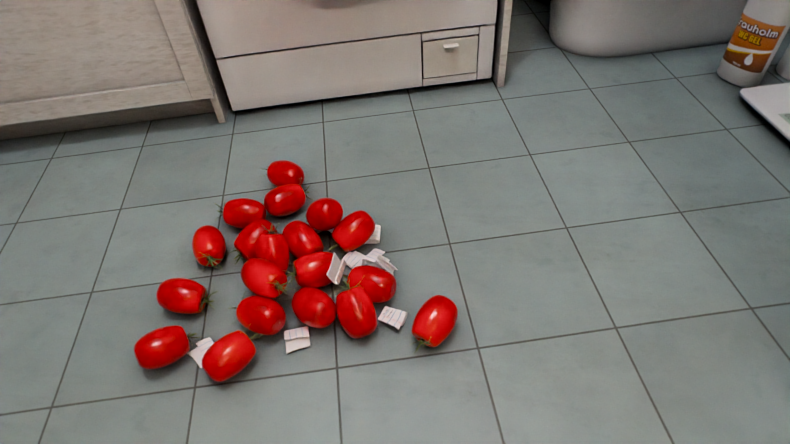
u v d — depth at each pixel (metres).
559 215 0.892
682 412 0.644
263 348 0.753
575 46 1.242
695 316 0.736
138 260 0.891
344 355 0.735
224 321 0.790
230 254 0.885
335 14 1.033
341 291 0.814
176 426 0.680
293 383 0.711
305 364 0.730
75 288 0.858
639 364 0.692
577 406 0.659
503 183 0.958
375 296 0.762
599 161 0.981
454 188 0.958
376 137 1.084
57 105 1.067
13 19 0.945
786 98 1.035
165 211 0.973
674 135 1.019
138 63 1.031
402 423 0.661
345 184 0.988
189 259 0.884
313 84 1.141
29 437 0.684
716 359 0.689
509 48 1.302
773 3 0.992
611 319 0.743
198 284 0.791
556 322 0.747
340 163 1.033
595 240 0.847
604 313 0.751
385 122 1.118
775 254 0.801
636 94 1.124
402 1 1.030
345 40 1.075
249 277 0.757
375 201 0.950
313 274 0.774
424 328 0.704
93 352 0.768
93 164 1.094
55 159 1.116
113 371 0.744
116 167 1.080
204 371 0.733
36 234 0.956
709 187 0.912
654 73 1.177
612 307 0.757
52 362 0.762
